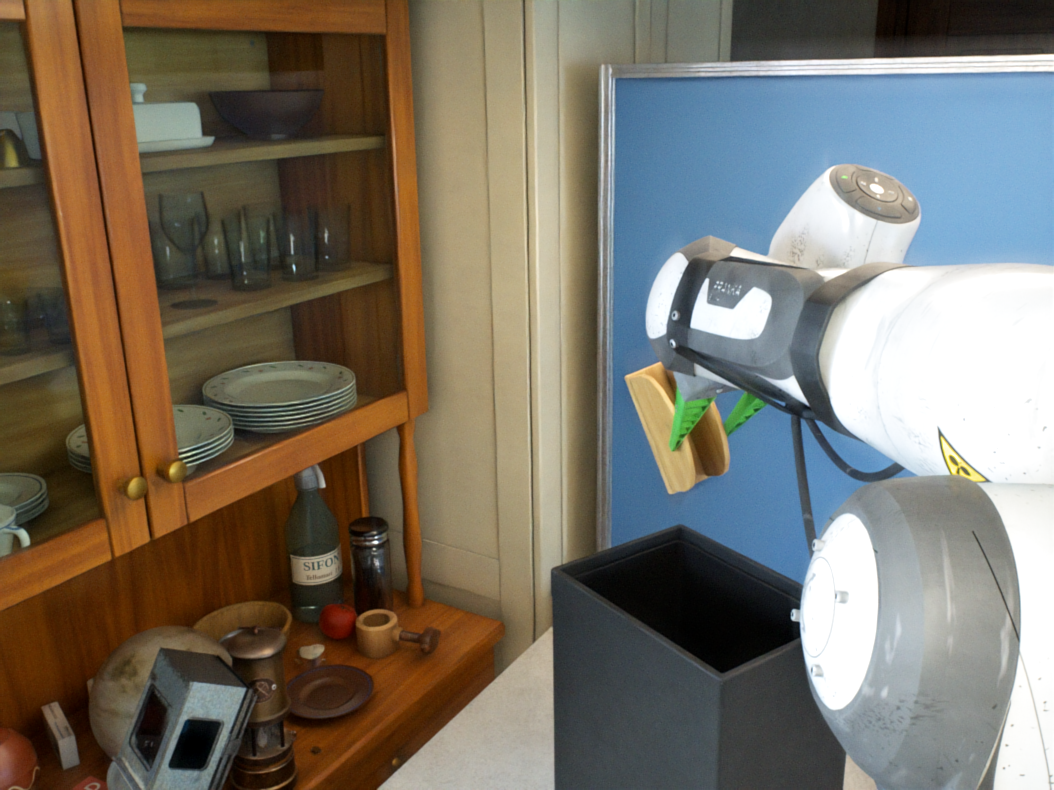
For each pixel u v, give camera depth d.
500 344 1.615
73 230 1.081
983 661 0.300
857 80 1.327
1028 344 0.372
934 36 2.962
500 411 1.652
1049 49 2.828
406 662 1.627
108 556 1.181
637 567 1.173
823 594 0.341
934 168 1.307
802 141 1.384
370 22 1.432
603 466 1.676
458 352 1.668
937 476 0.350
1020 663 0.302
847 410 0.502
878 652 0.313
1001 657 0.299
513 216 1.537
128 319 1.157
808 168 1.390
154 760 1.282
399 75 1.503
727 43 2.069
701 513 1.626
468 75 1.515
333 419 1.496
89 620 1.510
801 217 0.732
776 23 3.185
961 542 0.313
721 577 1.154
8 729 1.327
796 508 1.538
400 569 1.877
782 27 3.179
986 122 1.262
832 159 1.370
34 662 1.440
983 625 0.301
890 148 1.328
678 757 0.979
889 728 0.316
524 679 1.479
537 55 1.456
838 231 0.702
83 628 1.503
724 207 1.467
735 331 0.578
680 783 0.984
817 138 1.373
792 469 1.524
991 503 0.325
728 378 0.681
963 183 1.294
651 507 1.672
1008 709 0.302
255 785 1.307
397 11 1.478
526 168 1.511
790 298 0.527
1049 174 1.242
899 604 0.311
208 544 1.692
